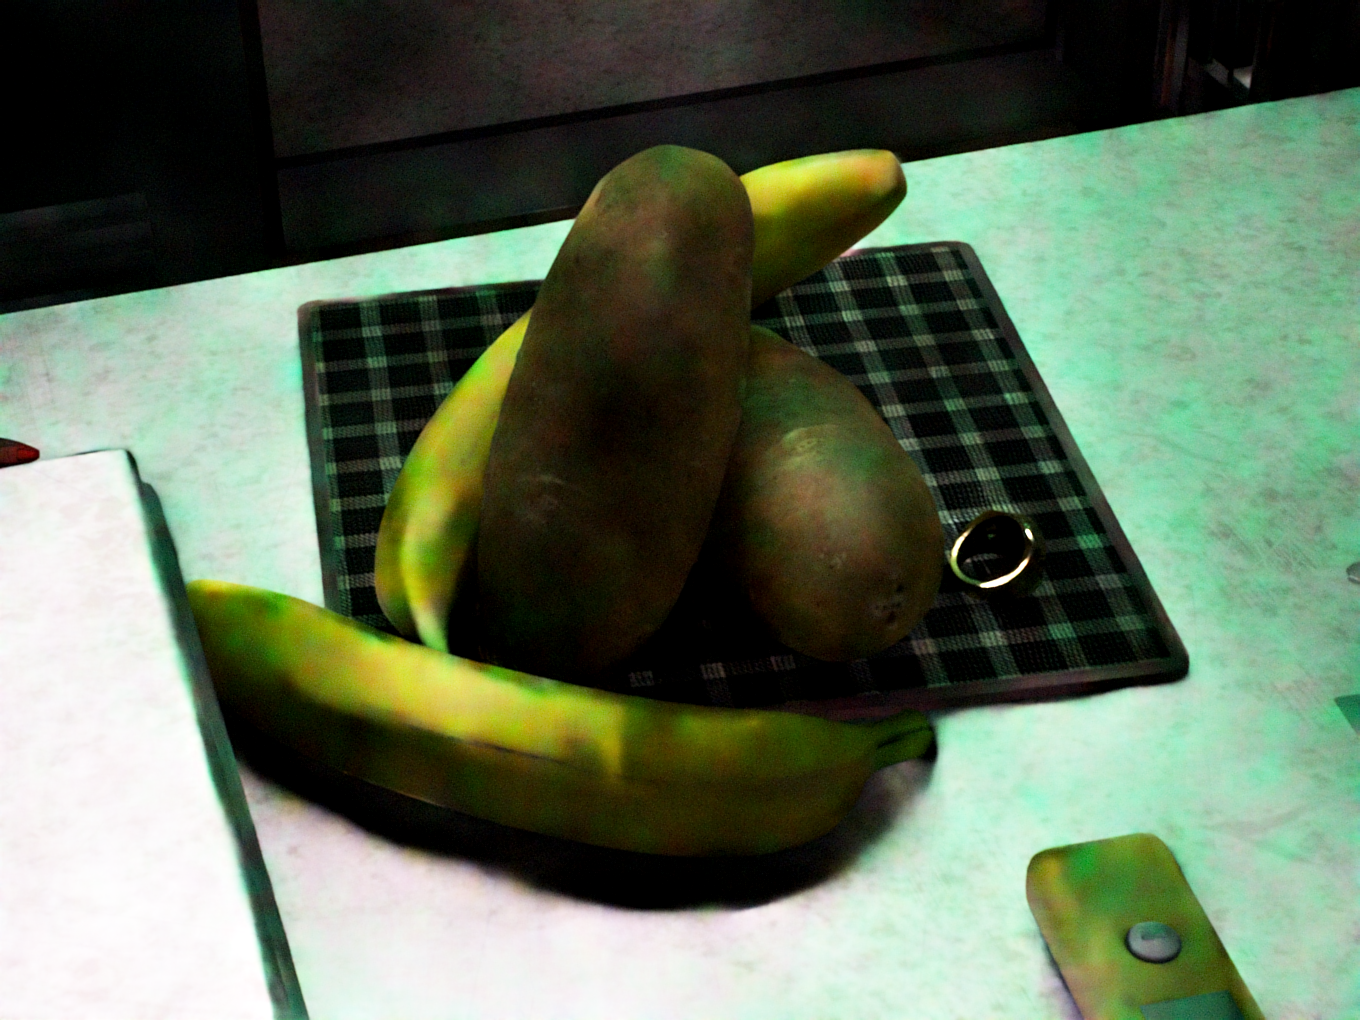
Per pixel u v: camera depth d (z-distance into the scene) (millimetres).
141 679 498
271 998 429
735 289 643
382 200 2672
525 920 599
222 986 431
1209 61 2741
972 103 2837
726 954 590
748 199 651
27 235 1994
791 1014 574
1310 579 703
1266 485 740
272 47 2628
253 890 452
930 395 774
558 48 2729
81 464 558
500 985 583
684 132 2789
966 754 645
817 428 659
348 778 641
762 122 2806
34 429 771
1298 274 836
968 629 681
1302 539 718
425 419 767
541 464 636
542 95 2754
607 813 593
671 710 600
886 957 588
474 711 600
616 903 604
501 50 2710
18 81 1924
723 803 593
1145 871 584
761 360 694
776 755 600
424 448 681
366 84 2683
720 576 661
